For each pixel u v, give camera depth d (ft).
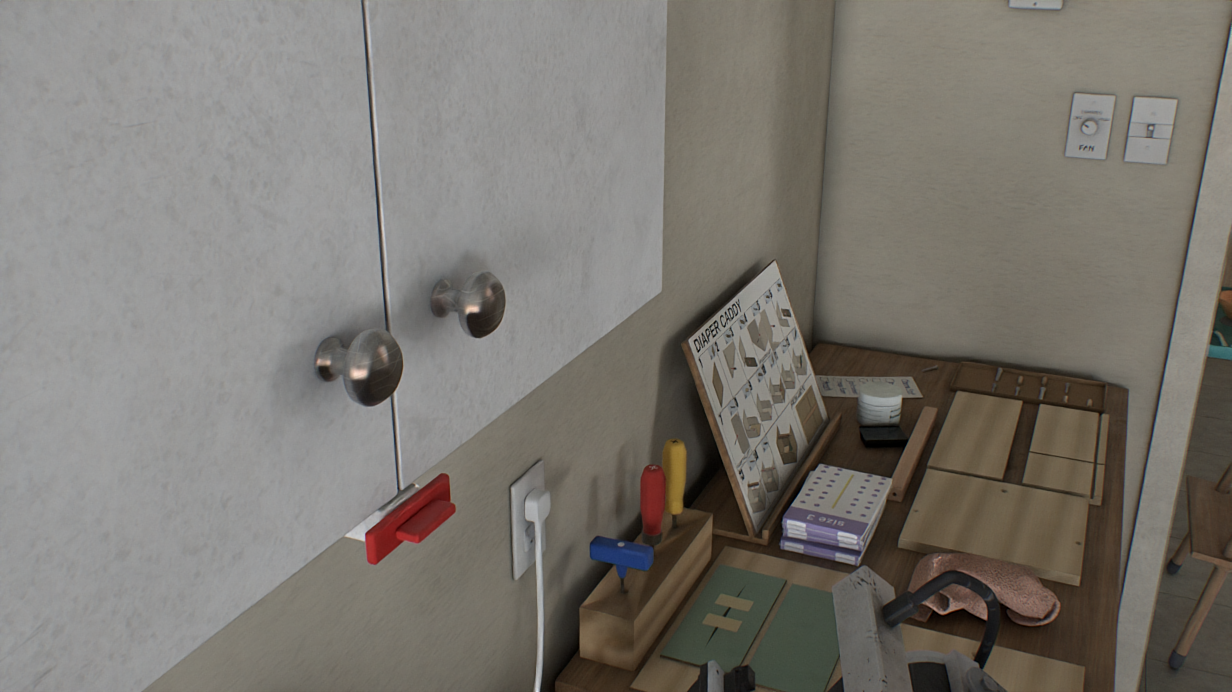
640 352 4.843
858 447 6.233
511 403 2.205
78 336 1.231
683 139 4.938
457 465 3.526
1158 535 7.302
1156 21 6.394
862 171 7.347
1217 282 6.669
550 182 2.217
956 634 4.621
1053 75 6.701
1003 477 5.910
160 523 1.386
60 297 1.202
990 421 6.443
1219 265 6.635
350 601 3.092
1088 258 6.960
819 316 7.797
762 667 4.371
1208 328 6.772
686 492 5.739
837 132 7.329
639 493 5.097
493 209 2.026
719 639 4.538
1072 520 5.396
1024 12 6.652
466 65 1.872
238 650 2.687
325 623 2.999
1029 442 6.303
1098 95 6.621
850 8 7.042
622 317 2.666
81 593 1.289
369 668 3.232
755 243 6.216
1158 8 6.369
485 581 3.822
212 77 1.355
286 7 1.455
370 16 1.617
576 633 4.650
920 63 6.982
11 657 1.213
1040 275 7.109
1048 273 7.086
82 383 1.246
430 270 1.864
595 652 4.433
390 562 3.250
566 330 2.389
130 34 1.235
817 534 5.125
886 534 5.362
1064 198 6.902
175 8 1.287
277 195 1.493
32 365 1.183
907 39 6.966
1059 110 6.751
